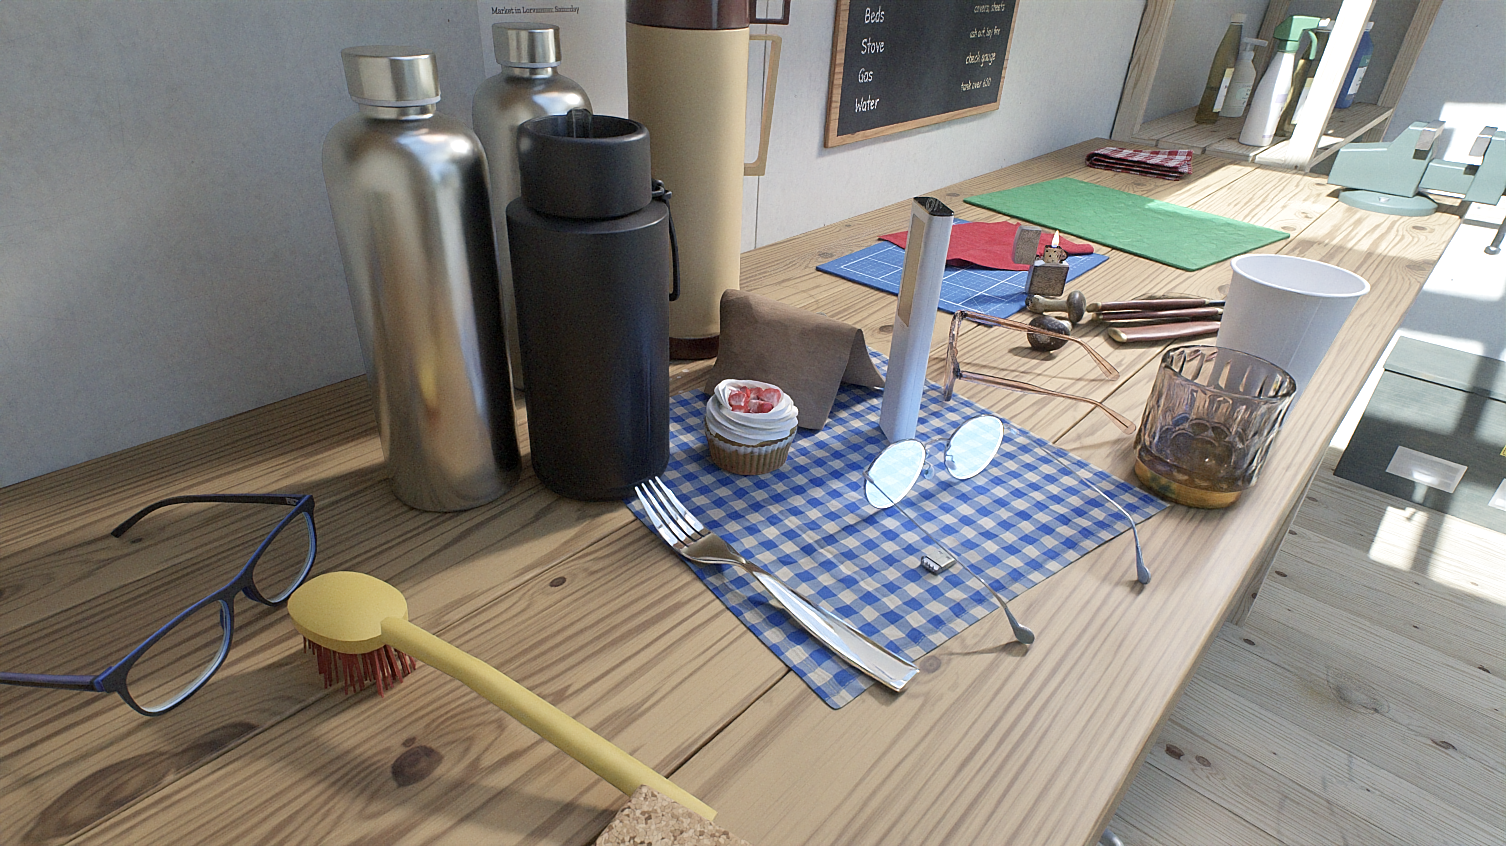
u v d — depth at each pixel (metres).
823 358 0.618
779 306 0.657
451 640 0.437
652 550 0.508
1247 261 0.665
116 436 0.574
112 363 0.557
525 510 0.536
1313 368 0.637
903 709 0.411
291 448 0.586
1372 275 1.014
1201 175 1.433
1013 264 0.975
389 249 0.439
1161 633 0.466
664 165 0.654
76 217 0.515
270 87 0.566
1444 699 1.638
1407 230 1.188
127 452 0.573
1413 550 2.045
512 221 0.461
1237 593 0.525
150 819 0.347
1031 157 1.507
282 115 0.577
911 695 0.419
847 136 1.055
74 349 0.539
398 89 0.420
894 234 1.061
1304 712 1.591
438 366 0.477
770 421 0.562
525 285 0.474
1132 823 1.371
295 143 0.589
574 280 0.459
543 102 0.559
